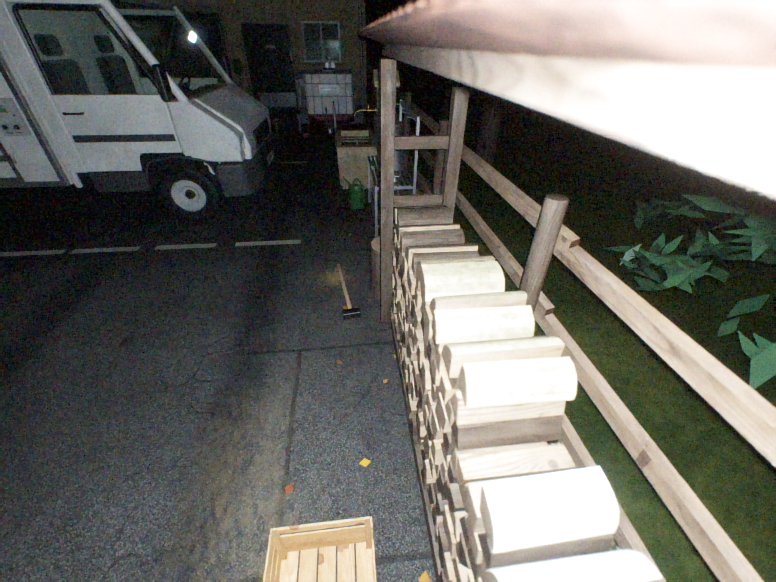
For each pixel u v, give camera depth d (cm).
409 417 193.3
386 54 163.6
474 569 96.2
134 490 170.5
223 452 186.6
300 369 234.1
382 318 271.6
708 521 93.5
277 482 174.3
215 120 358.4
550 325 160.2
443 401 115.5
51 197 478.7
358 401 213.9
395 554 150.4
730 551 88.0
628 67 27.7
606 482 86.6
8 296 296.0
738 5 12.7
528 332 117.1
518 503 82.8
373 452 187.5
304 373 231.4
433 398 133.4
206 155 375.6
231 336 259.3
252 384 223.5
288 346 251.6
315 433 196.2
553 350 102.8
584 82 32.2
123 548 151.1
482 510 86.8
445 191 216.3
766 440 77.2
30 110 332.8
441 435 129.9
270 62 1064.3
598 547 85.9
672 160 204.1
